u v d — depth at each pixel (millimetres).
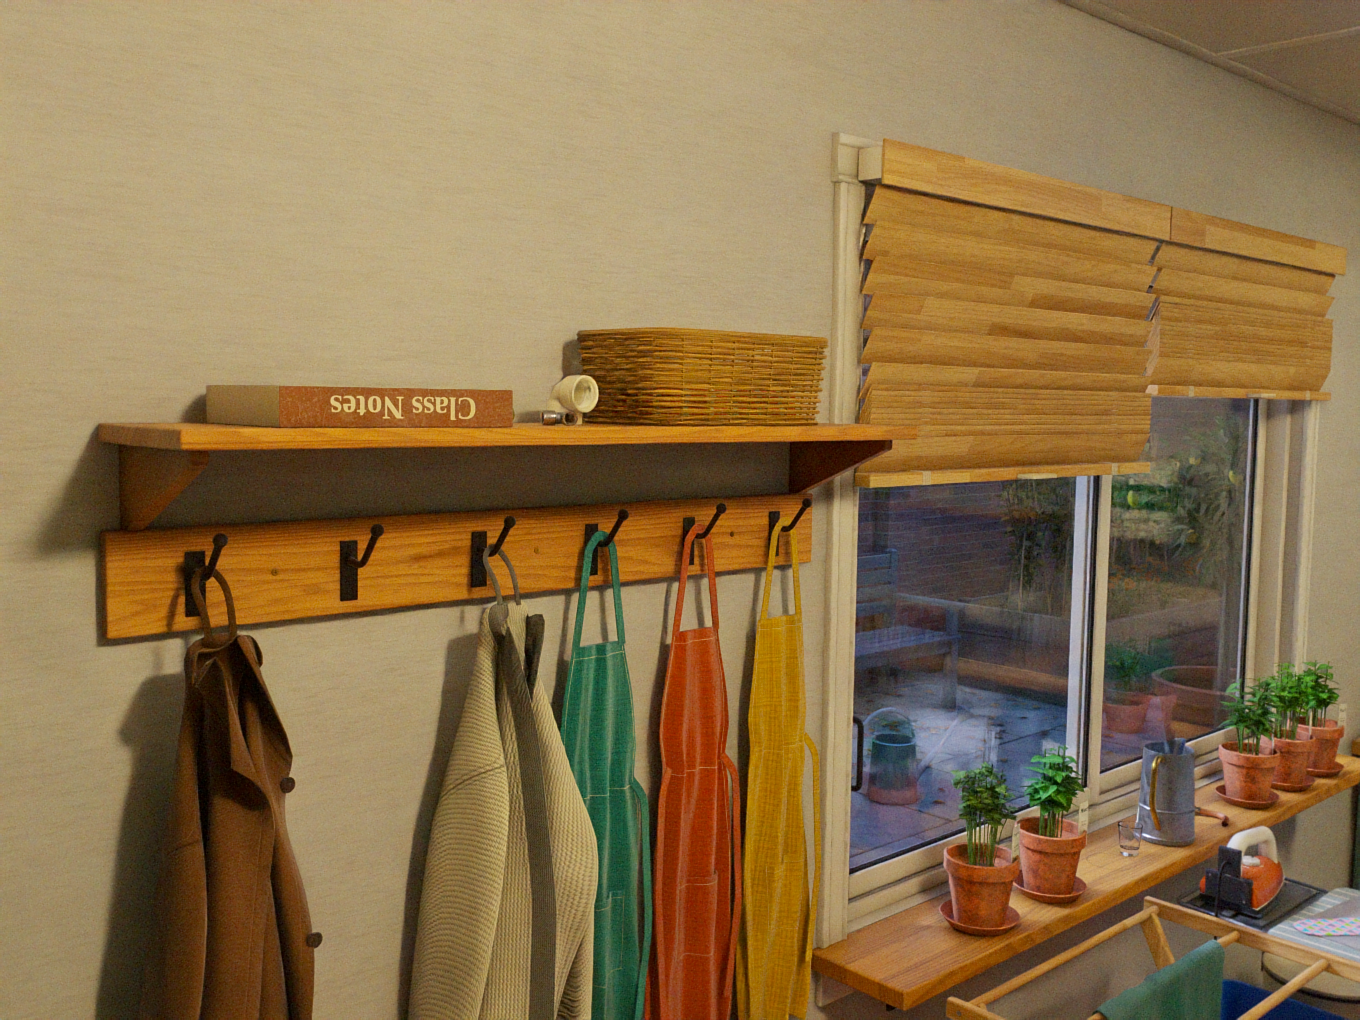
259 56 1382
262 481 1417
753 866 1947
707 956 1856
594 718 1707
